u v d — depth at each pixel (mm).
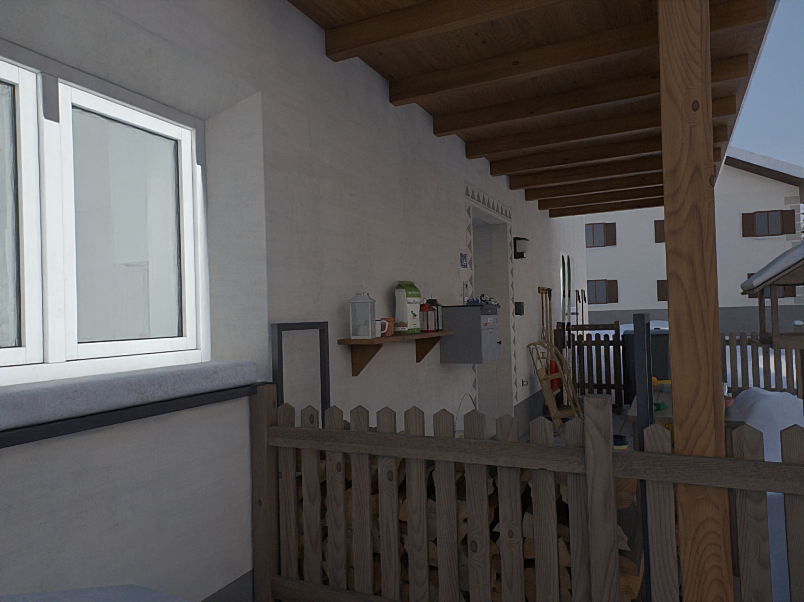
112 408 1591
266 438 2096
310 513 2057
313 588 2013
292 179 2439
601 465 1588
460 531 1865
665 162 1559
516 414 5665
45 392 1424
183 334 2134
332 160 2735
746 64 3134
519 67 2989
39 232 1654
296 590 2045
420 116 3732
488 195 5065
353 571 2019
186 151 2160
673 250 1549
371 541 1958
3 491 1369
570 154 4834
